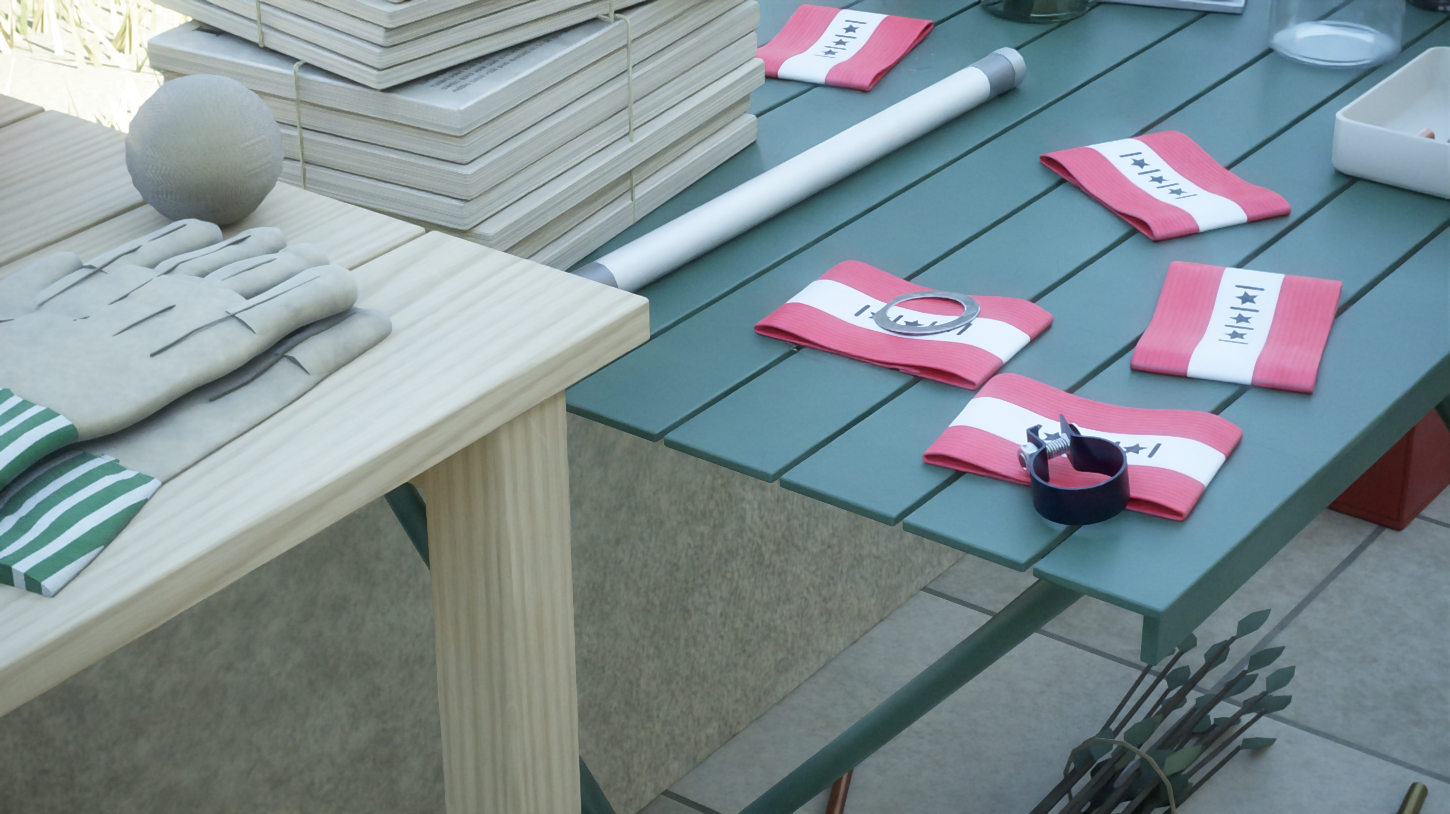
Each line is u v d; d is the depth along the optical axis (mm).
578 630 2067
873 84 1685
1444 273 1435
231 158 1146
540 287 1124
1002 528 1199
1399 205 1516
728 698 2283
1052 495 1192
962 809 2217
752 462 1255
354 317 1078
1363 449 1305
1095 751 2142
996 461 1244
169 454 988
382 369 1057
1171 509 1210
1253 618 2260
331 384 1046
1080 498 1187
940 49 1745
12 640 884
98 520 942
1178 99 1664
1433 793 2232
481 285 1126
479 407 1040
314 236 1173
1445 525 2623
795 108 1654
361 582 1834
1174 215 1484
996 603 2501
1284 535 1248
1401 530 2615
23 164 1246
